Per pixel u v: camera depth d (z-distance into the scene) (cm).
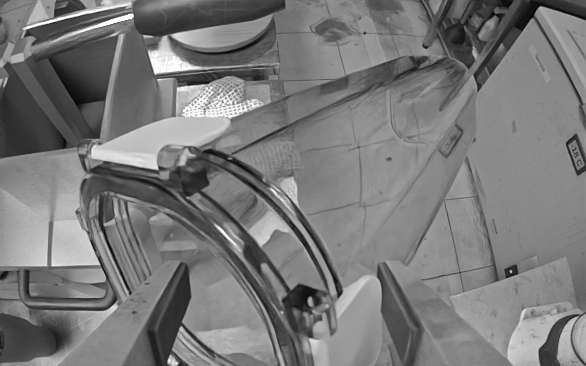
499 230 146.1
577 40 97.2
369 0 210.4
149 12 19.3
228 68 76.1
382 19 204.4
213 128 9.4
